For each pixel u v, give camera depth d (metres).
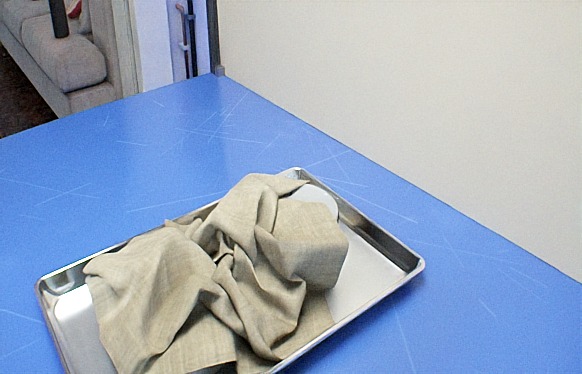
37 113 3.030
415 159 0.832
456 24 0.714
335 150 0.942
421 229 0.752
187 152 0.933
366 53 0.860
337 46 0.911
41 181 0.852
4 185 0.841
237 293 0.551
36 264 0.684
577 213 0.642
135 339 0.499
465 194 0.772
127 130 1.002
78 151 0.934
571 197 0.643
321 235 0.604
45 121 2.942
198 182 0.852
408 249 0.670
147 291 0.527
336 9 0.891
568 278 0.668
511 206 0.716
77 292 0.642
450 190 0.792
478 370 0.552
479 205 0.757
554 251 0.680
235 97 1.133
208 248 0.639
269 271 0.612
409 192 0.831
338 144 0.961
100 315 0.543
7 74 3.562
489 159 0.725
